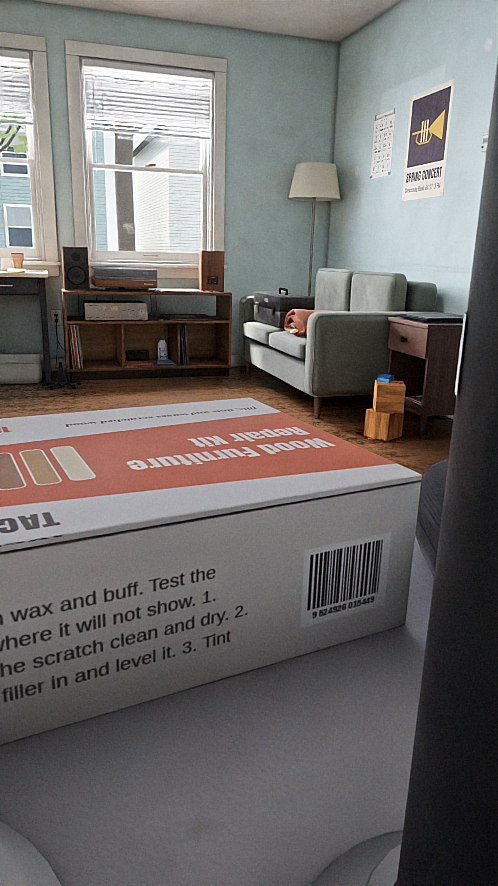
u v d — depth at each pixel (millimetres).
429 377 3232
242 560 222
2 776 187
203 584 217
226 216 4907
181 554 210
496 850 95
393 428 3238
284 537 228
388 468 257
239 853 165
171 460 260
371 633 262
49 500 215
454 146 3566
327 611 247
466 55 3420
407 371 3600
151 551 205
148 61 4430
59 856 163
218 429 307
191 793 183
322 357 3463
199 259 4781
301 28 4517
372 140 4424
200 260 4705
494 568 87
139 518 202
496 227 82
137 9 4245
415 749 114
